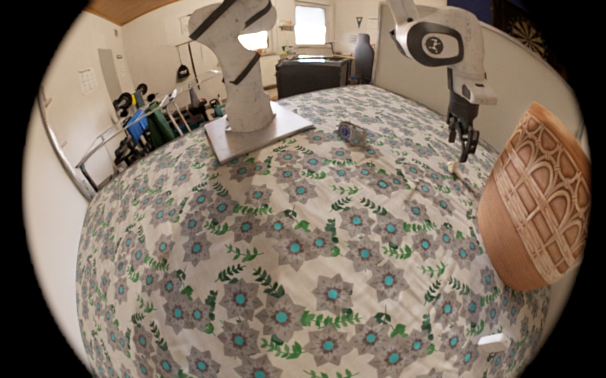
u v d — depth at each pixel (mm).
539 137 75
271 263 234
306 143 446
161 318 150
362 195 321
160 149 482
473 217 265
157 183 357
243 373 119
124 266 192
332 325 172
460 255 214
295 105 649
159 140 892
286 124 500
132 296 157
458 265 203
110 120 980
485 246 208
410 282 201
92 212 270
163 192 334
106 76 760
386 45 728
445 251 226
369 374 117
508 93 309
